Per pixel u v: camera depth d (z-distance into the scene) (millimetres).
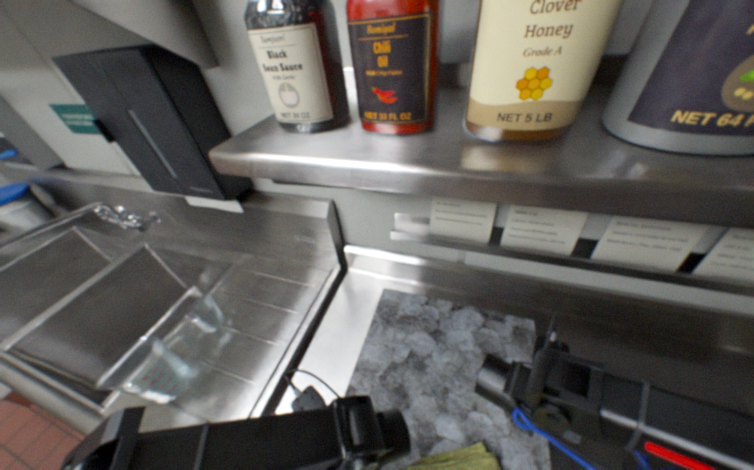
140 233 1163
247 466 238
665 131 220
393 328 709
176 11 484
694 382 554
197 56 531
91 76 570
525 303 716
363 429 311
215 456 232
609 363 596
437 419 549
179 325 786
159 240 1111
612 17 198
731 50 178
